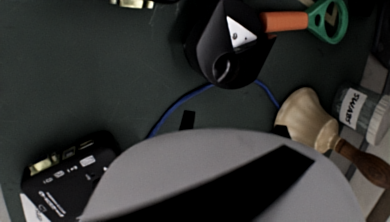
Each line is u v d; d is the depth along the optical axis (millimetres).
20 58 131
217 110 222
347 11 256
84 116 170
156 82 186
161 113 198
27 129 151
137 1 139
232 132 51
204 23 157
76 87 159
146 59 175
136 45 168
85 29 147
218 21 157
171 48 180
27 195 140
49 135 162
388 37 327
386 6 291
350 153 198
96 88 166
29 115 149
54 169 147
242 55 176
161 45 176
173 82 192
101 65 162
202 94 208
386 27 311
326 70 275
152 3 145
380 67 372
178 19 173
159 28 170
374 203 423
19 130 148
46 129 159
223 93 217
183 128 74
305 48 243
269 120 259
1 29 116
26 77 138
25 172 147
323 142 224
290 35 226
